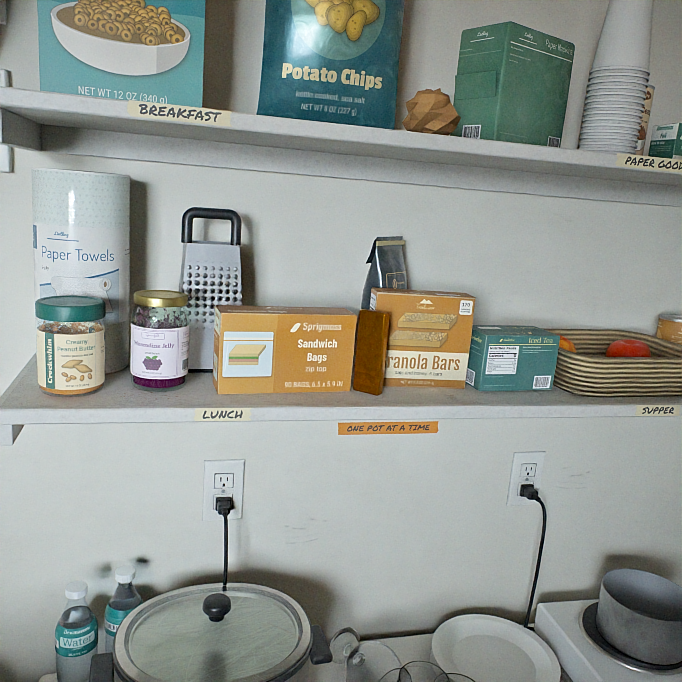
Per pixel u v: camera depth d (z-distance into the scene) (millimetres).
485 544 1323
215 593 986
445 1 1053
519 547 1346
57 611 1132
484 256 1174
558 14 1104
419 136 810
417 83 1073
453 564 1315
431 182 1099
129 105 721
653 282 1276
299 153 1035
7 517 1073
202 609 965
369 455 1211
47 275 881
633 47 911
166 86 821
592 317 1260
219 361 871
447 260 1159
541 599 1392
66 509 1094
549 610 1278
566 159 866
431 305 961
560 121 1007
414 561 1290
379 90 897
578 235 1211
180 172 1015
